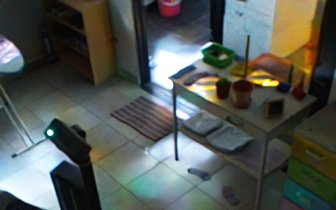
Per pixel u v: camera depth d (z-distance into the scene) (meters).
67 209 2.173
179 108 4.374
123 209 3.625
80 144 1.620
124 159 4.008
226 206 3.505
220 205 3.519
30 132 4.443
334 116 2.810
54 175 2.040
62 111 4.600
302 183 2.963
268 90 3.093
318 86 3.059
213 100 3.101
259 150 3.358
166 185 3.735
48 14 4.833
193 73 3.343
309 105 2.960
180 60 4.926
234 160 3.331
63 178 2.022
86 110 4.557
